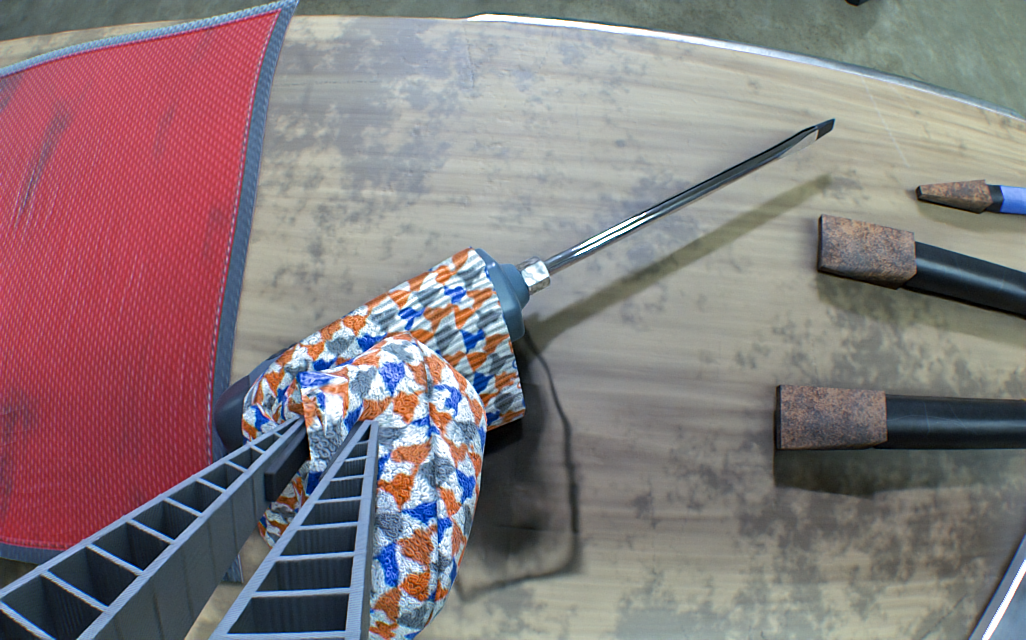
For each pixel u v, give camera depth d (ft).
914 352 0.850
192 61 0.999
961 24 4.969
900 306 0.872
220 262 0.881
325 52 1.004
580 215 0.911
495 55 1.000
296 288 0.874
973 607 0.729
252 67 0.991
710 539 0.773
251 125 0.954
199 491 0.361
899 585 0.746
